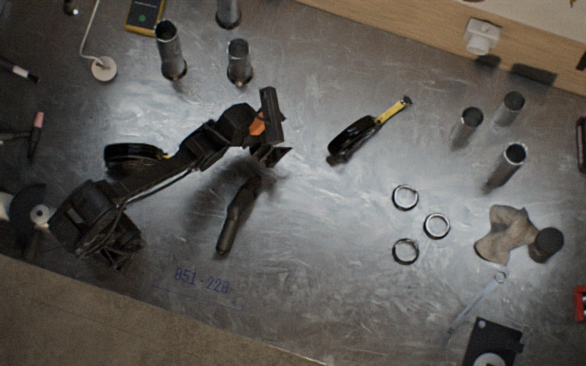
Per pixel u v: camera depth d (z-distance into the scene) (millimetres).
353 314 3410
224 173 3468
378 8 3398
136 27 3497
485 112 3508
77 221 3440
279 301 3412
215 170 3469
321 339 3397
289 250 3435
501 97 3515
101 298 4308
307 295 3416
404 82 3518
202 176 3465
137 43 3525
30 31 3526
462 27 3333
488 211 3462
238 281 3419
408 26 3450
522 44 3309
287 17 3544
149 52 3521
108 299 4307
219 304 3408
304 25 3541
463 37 3295
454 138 3446
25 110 3488
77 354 4275
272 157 3316
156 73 3511
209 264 3426
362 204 3460
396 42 3537
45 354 4274
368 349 3395
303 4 3551
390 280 3426
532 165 3485
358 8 3445
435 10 3284
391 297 3419
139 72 3511
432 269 3433
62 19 3533
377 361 3390
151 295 3410
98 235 3067
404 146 3488
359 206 3458
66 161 3466
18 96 3494
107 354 4277
